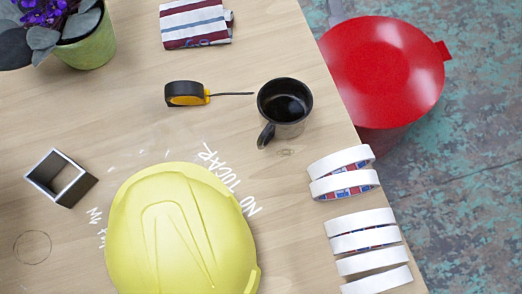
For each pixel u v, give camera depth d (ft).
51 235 3.039
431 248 5.883
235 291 2.612
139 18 3.383
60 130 3.200
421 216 5.976
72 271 2.985
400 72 4.868
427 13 6.620
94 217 3.061
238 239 2.606
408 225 5.952
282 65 3.284
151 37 3.348
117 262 2.525
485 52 6.473
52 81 3.282
